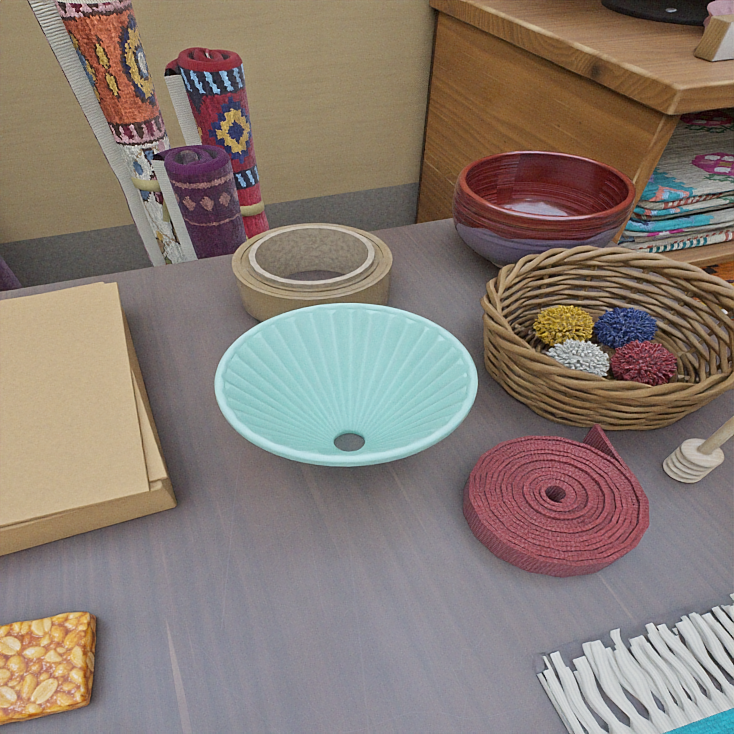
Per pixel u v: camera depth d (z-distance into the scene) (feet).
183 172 1.876
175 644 0.813
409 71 2.820
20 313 1.189
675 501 0.982
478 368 1.221
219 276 1.469
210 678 0.781
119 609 0.849
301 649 0.808
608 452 0.990
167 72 1.940
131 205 2.197
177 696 0.765
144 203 2.216
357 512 0.968
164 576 0.886
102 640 0.817
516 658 0.799
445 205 3.166
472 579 0.882
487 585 0.875
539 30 1.978
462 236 1.396
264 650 0.807
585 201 1.472
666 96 1.593
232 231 2.133
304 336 0.985
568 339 1.192
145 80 1.851
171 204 2.111
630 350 1.123
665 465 1.026
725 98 1.619
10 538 0.873
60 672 0.747
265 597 0.862
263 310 1.263
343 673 0.785
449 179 3.021
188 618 0.840
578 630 0.826
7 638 0.778
